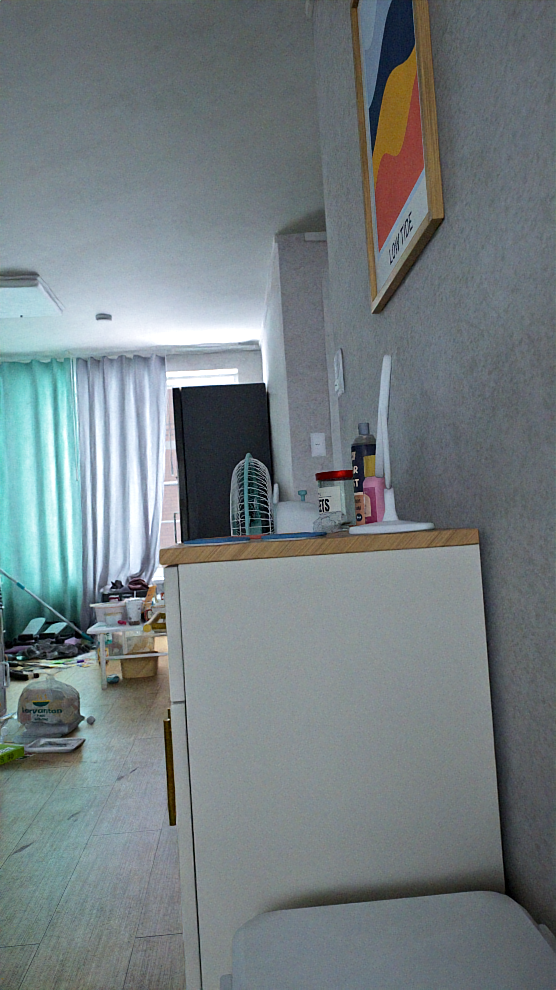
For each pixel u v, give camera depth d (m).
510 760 0.897
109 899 1.643
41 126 2.702
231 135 2.848
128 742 2.879
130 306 4.895
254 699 0.893
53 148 2.859
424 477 1.215
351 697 0.901
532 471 0.779
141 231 3.695
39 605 5.889
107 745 2.856
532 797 0.835
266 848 0.886
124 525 5.838
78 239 3.744
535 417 0.763
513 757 0.887
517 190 0.774
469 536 0.915
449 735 0.906
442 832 0.900
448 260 1.019
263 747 0.891
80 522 5.871
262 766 0.890
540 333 0.739
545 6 0.685
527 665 0.826
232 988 0.669
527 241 0.757
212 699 0.890
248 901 0.882
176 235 3.773
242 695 0.893
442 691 0.908
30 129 2.717
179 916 1.551
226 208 3.493
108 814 2.146
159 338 5.745
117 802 2.238
